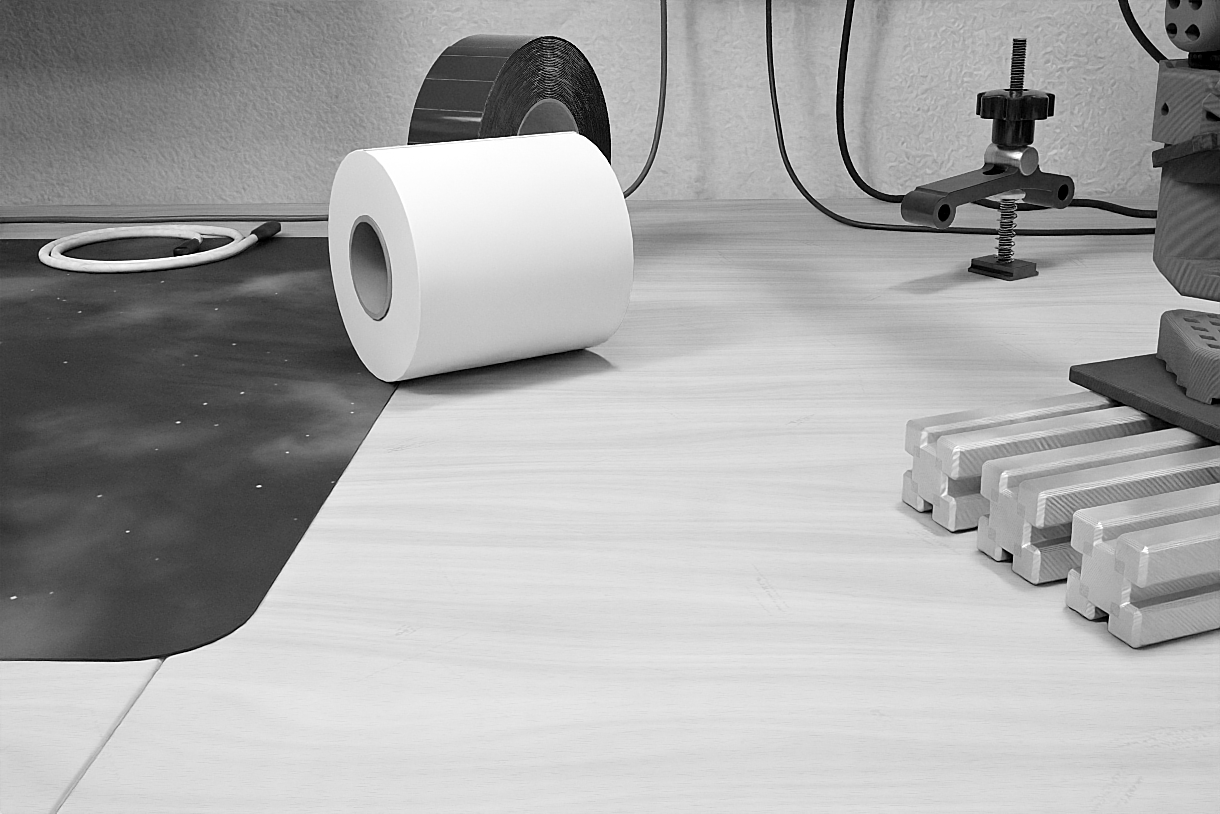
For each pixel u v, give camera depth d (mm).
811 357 645
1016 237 884
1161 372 494
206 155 1050
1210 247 513
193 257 841
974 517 455
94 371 641
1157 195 1010
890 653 381
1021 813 312
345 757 338
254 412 581
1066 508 412
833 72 1008
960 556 439
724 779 326
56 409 590
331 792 324
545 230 592
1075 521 394
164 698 365
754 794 320
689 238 899
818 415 568
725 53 1008
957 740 340
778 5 996
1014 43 751
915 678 368
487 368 638
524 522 470
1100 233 884
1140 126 1010
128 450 541
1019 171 761
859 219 947
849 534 456
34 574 436
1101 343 658
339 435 553
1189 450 448
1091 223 921
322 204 1036
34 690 371
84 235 915
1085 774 325
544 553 447
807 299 746
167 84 1034
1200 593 384
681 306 737
